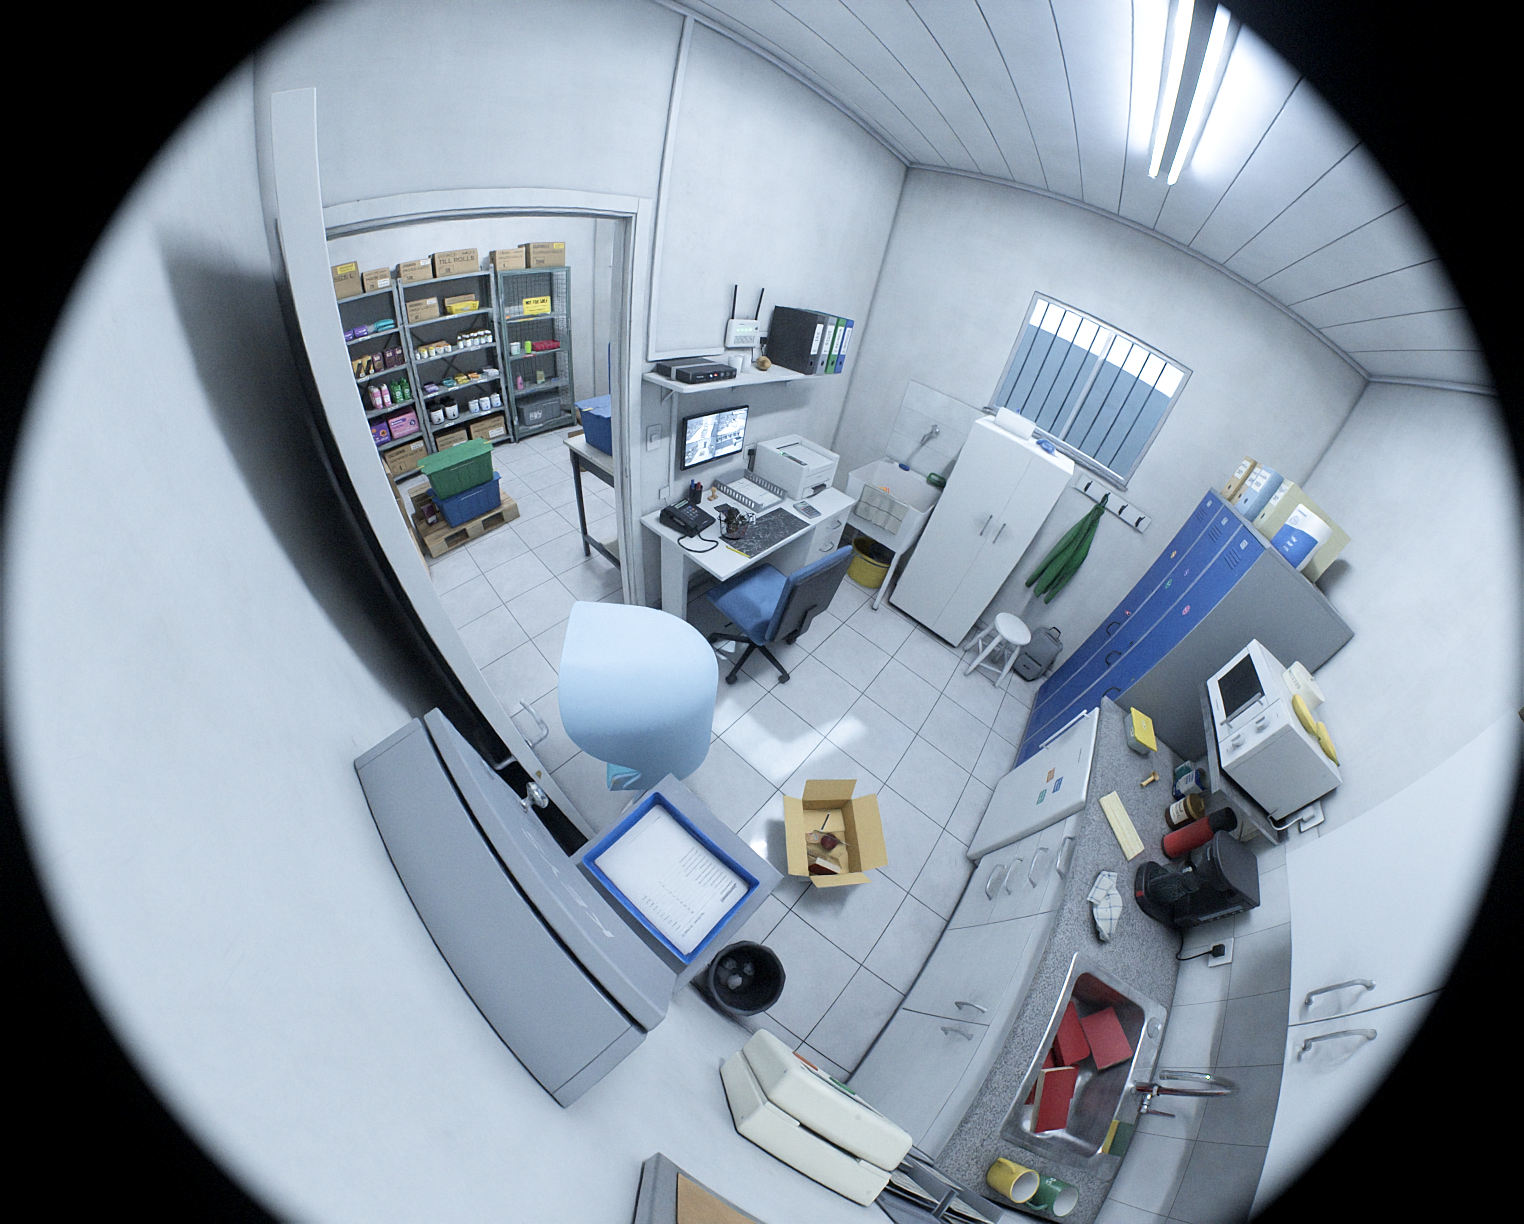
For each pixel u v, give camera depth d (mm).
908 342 2233
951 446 2437
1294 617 738
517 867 217
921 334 2149
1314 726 523
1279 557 729
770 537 2004
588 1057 147
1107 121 463
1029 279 1551
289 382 427
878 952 1401
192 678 81
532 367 3841
